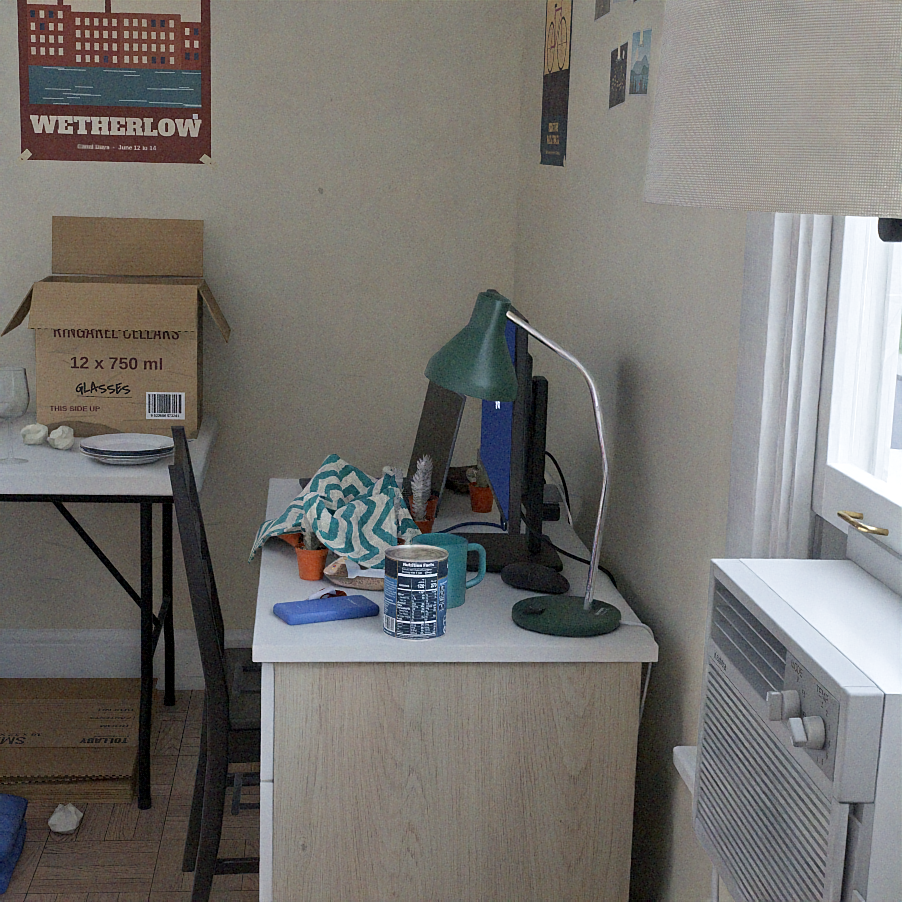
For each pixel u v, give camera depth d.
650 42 2.438
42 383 3.484
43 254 3.842
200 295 3.635
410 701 2.105
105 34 3.757
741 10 0.631
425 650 2.083
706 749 1.597
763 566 1.561
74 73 3.767
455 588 2.249
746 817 1.454
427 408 3.060
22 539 3.966
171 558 3.814
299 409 3.972
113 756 3.427
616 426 2.661
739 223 1.931
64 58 3.759
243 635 4.055
